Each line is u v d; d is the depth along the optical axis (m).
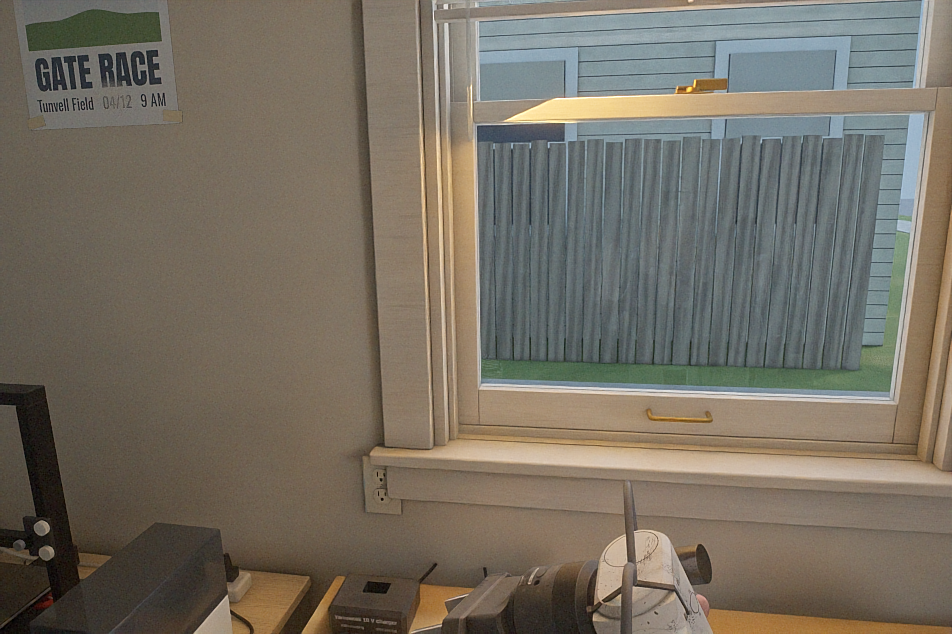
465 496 1.161
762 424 1.118
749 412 1.117
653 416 1.111
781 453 1.103
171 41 1.083
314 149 1.082
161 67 1.095
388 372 1.129
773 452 1.107
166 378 1.230
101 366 1.249
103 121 1.135
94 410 1.275
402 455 1.132
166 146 1.126
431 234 1.081
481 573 1.206
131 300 1.205
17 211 1.206
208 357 1.204
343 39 1.034
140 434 1.268
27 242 1.217
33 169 1.181
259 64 1.066
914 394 1.063
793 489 1.027
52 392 1.283
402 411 1.141
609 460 1.093
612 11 0.941
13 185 1.195
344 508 1.225
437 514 1.194
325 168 1.086
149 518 1.310
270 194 1.113
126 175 1.151
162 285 1.187
